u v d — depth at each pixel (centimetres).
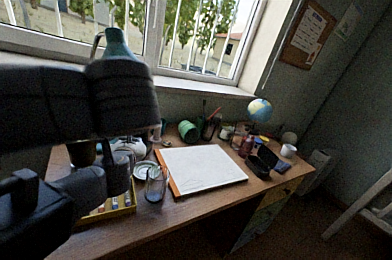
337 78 178.7
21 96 11.0
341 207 184.7
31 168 73.1
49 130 12.1
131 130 14.9
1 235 15.8
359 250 145.8
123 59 14.1
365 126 166.3
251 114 108.9
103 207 42.7
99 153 60.8
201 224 126.4
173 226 44.9
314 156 158.9
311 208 174.4
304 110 178.9
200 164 68.7
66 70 13.0
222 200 57.1
